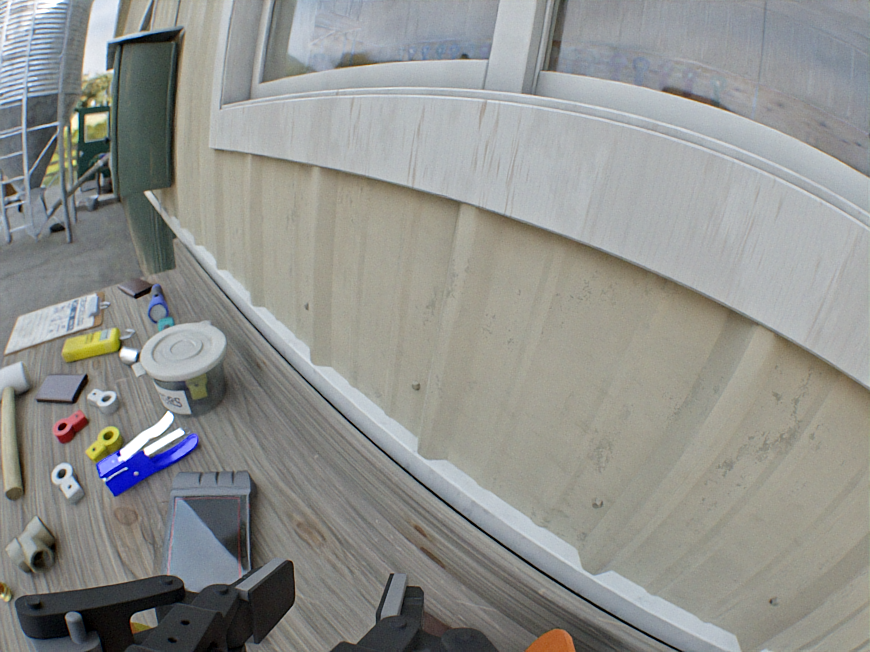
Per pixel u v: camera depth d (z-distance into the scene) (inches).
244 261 26.05
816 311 5.08
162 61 29.77
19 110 68.85
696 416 8.00
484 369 13.20
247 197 21.47
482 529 15.97
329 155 14.27
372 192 14.50
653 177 7.01
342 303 18.11
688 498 8.96
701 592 8.89
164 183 38.43
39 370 18.24
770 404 6.86
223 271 29.78
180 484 14.42
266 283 24.14
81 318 25.41
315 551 14.85
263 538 14.71
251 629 3.22
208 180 29.02
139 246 103.76
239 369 25.48
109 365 21.76
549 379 11.50
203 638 1.98
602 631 9.65
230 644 2.79
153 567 11.19
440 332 13.10
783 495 6.70
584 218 8.45
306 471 19.03
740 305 6.39
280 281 22.43
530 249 10.71
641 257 7.76
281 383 21.06
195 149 29.53
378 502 17.12
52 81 78.18
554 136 8.26
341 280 17.63
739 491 7.74
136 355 22.24
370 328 17.09
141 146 33.44
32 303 73.86
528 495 13.43
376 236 15.06
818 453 5.87
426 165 11.17
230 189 25.09
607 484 10.92
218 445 18.94
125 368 22.08
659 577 10.05
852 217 4.01
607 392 10.10
